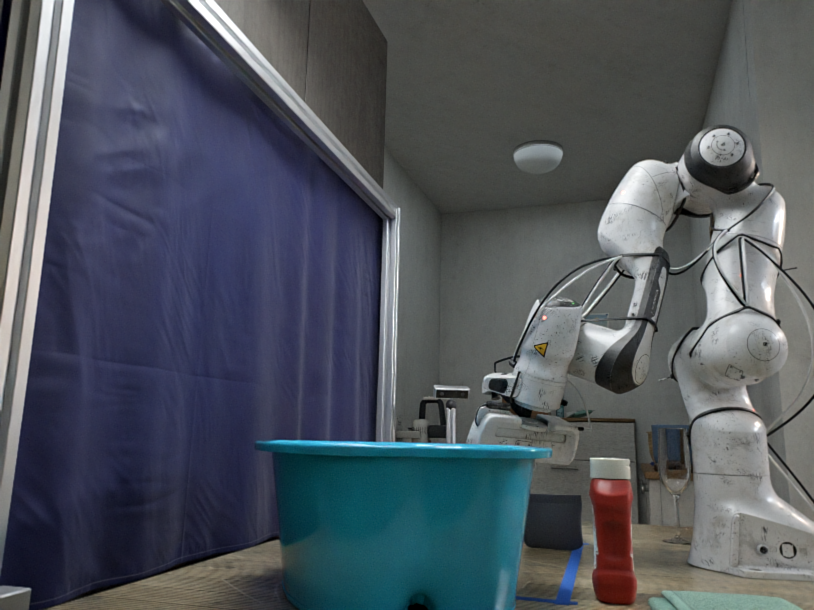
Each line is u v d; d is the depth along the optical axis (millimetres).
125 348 876
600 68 2902
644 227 1152
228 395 1106
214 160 1094
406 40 2726
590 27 2618
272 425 1252
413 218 4176
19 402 649
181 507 988
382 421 1757
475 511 688
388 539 673
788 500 1848
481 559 688
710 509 1049
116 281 865
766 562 997
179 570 931
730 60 2512
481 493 690
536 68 2911
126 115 893
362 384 1705
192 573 913
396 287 1839
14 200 654
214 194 1090
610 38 2686
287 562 764
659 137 3545
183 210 1003
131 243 893
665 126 3421
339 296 1578
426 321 4361
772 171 1997
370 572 670
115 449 854
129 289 887
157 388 919
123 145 886
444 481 686
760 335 1001
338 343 1563
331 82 1776
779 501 1033
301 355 1371
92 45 826
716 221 1173
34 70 681
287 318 1320
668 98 3143
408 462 680
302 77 1614
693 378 1130
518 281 4551
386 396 1773
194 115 1042
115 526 848
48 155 693
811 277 1913
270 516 1240
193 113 1039
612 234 1172
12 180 660
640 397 4174
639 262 1133
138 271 901
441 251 4766
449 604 683
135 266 897
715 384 1101
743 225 1120
